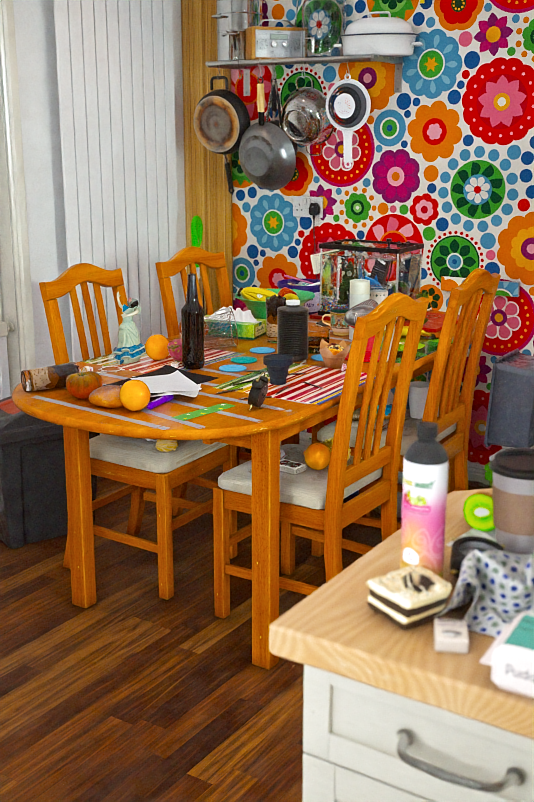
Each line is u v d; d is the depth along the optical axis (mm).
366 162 4177
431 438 1227
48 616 3151
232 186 4399
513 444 3764
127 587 3345
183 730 2559
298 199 4381
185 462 3231
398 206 4142
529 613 1108
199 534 3775
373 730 1198
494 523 1394
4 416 3566
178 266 3783
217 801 2293
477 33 3818
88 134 3968
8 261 3856
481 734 1109
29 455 3602
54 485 3690
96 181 4041
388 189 4149
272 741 2513
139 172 4249
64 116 3848
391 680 1110
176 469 3202
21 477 3607
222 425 2519
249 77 4389
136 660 2891
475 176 3939
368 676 1125
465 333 3319
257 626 2824
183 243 4703
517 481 1342
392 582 1204
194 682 2777
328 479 2808
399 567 1340
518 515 1356
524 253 3899
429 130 4000
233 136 4230
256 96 4393
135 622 3111
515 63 3765
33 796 2313
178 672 2827
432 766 1103
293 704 2671
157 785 2348
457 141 3948
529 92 3760
